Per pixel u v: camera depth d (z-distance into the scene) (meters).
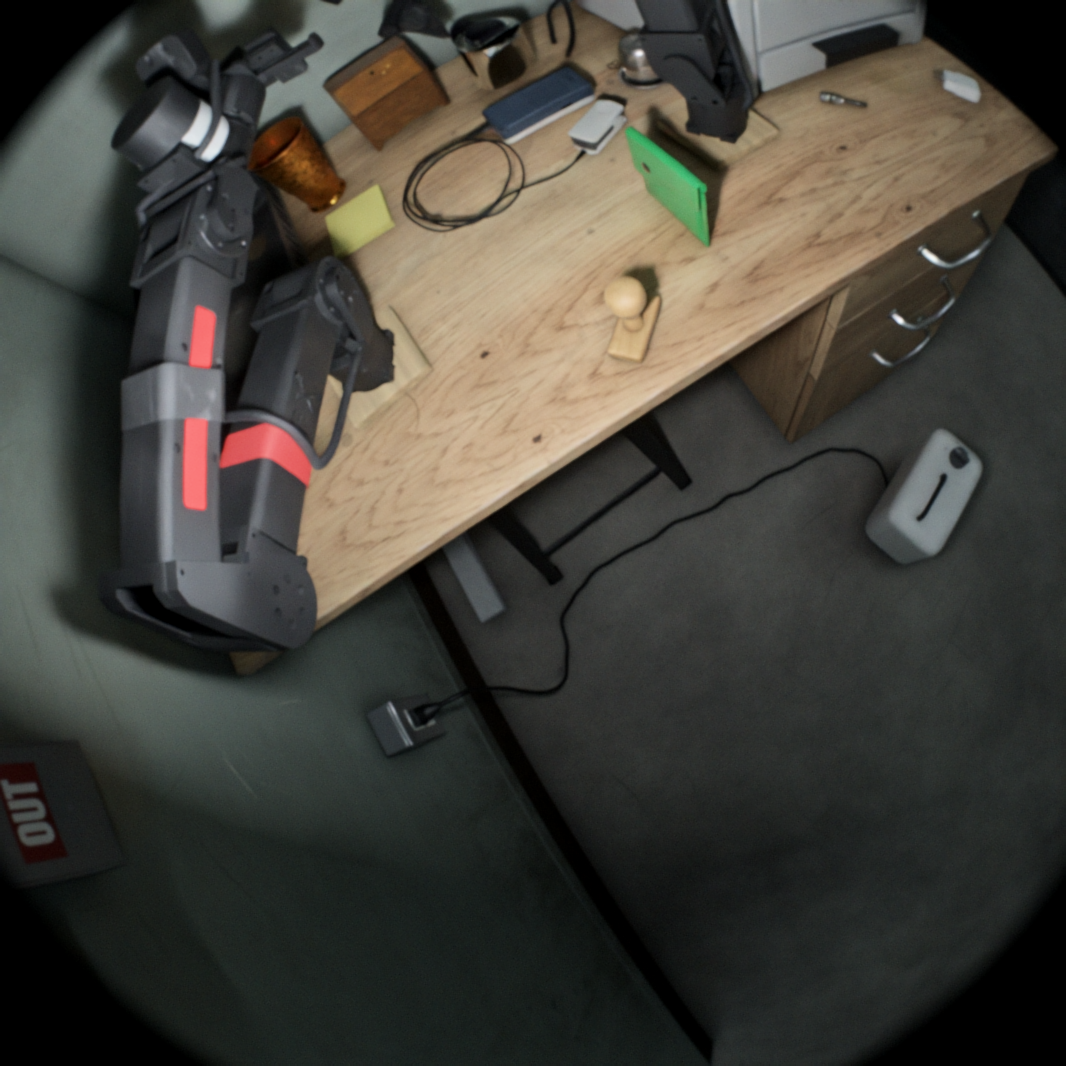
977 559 0.966
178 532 0.267
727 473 1.164
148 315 0.284
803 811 0.997
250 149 0.333
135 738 0.418
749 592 1.113
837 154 0.453
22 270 0.502
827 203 0.450
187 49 0.248
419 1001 0.478
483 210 0.557
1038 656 0.876
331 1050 0.336
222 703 0.557
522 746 1.194
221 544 0.301
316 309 0.423
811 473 1.111
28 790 0.238
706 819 1.055
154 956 0.277
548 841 1.019
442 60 0.630
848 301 0.556
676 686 1.125
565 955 0.780
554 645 1.212
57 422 0.504
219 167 0.285
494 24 0.505
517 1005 0.595
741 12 0.357
